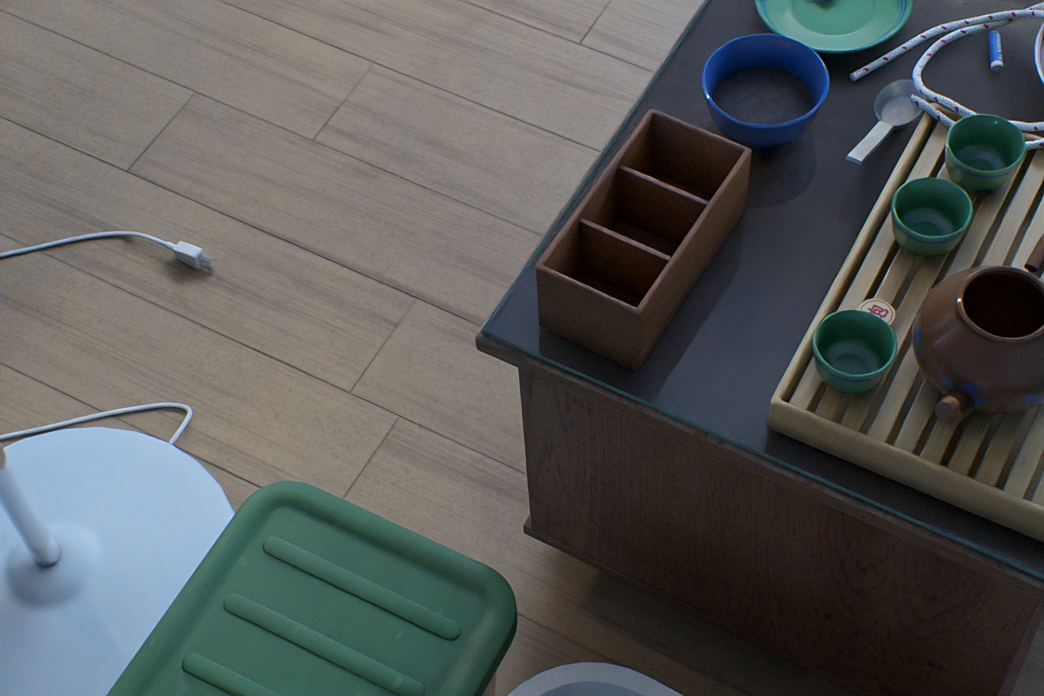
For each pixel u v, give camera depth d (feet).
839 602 5.112
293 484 5.344
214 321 6.715
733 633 5.646
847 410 4.524
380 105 7.320
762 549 5.102
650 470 5.078
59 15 7.678
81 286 6.834
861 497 4.507
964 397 4.334
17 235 6.989
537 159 7.120
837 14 5.454
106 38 7.591
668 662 5.845
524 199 7.003
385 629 5.072
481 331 4.864
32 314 6.766
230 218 7.002
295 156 7.176
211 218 7.006
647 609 5.957
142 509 6.113
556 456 5.316
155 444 6.322
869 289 4.742
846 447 4.504
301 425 6.431
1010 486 4.380
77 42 7.585
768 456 4.584
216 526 6.112
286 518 5.293
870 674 5.369
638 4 7.598
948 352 4.340
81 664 5.798
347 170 7.124
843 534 4.795
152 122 7.308
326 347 6.627
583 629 5.924
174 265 6.877
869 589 4.960
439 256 6.855
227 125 7.285
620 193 4.913
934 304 4.417
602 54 7.439
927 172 4.963
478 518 6.181
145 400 6.520
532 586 6.022
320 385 6.529
